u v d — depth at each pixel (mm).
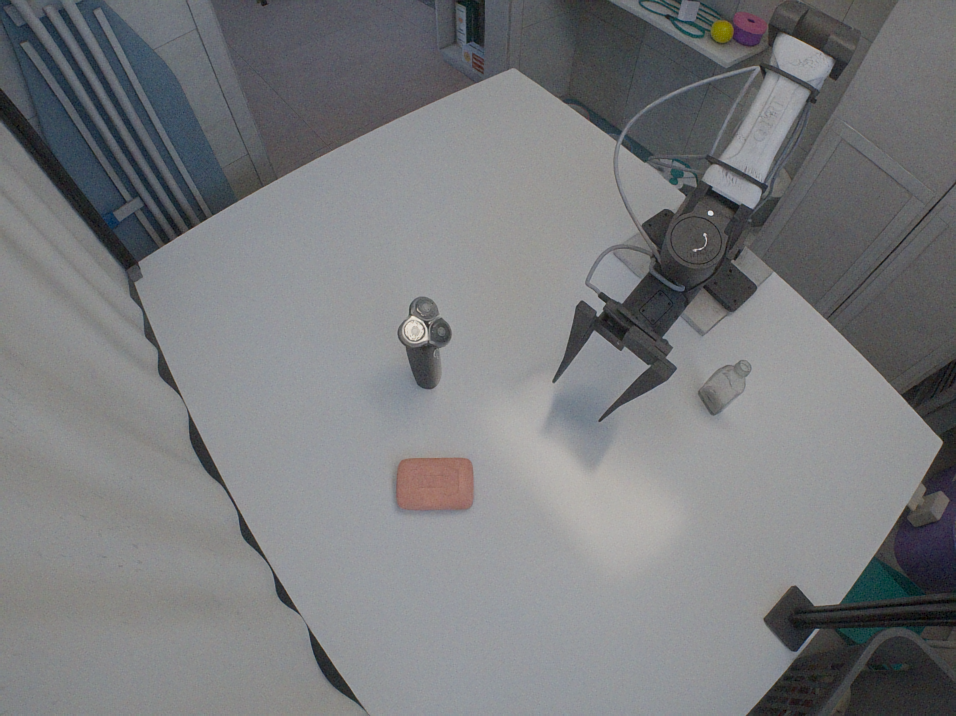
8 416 254
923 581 1138
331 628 543
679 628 549
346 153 898
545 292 762
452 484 601
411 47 2254
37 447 274
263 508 606
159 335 717
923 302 1016
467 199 846
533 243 805
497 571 580
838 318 1258
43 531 226
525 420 669
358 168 880
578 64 1941
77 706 177
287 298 750
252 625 408
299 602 555
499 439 657
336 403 674
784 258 1311
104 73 832
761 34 1209
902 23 737
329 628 543
